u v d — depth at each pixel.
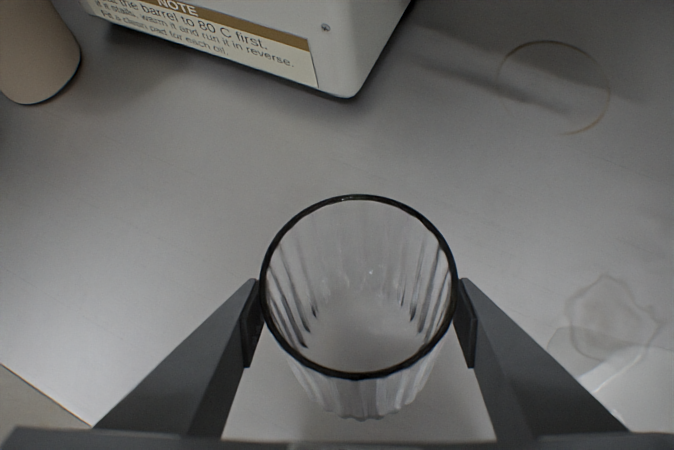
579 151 0.377
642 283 0.338
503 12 0.428
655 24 0.409
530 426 0.117
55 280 0.388
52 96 0.452
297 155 0.401
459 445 0.089
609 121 0.382
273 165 0.401
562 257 0.351
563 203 0.364
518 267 0.353
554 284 0.346
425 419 0.326
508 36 0.419
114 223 0.399
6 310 0.384
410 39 0.428
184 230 0.390
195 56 0.447
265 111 0.419
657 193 0.359
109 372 0.359
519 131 0.388
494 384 0.148
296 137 0.407
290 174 0.396
